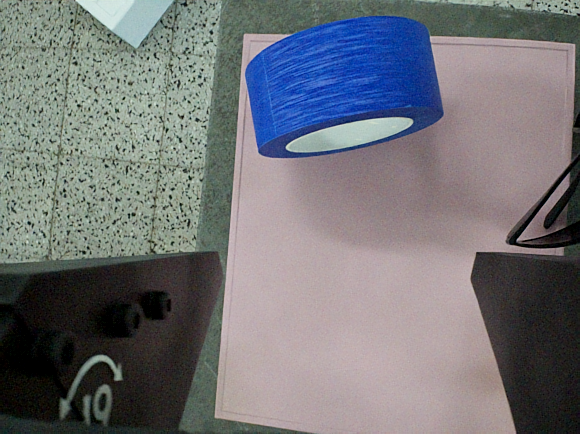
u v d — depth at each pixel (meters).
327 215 0.368
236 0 0.382
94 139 1.322
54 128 1.344
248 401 0.380
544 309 0.091
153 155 1.292
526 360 0.100
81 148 1.329
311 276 0.370
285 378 0.374
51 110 1.346
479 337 0.349
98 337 0.076
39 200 1.353
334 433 0.368
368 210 0.362
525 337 0.101
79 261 0.089
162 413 0.102
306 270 0.371
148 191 1.295
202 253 0.131
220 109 0.385
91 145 1.324
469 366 0.350
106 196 1.317
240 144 0.380
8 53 1.372
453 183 0.352
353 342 0.365
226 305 0.383
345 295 0.366
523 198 0.343
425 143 0.355
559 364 0.083
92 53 1.322
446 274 0.353
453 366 0.352
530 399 0.097
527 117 0.342
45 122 1.349
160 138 1.288
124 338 0.084
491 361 0.347
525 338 0.101
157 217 1.291
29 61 1.359
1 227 1.376
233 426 0.384
